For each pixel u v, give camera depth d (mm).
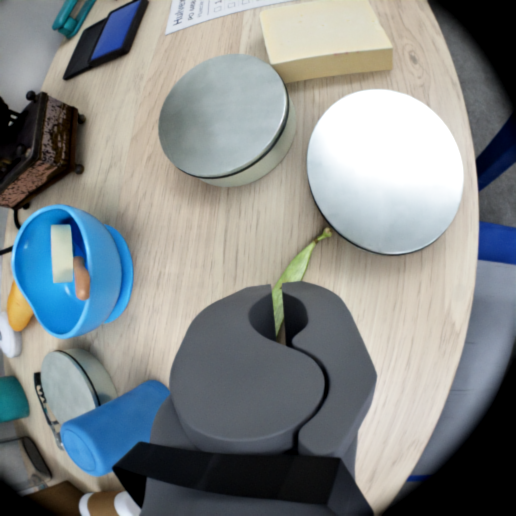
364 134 159
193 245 242
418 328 158
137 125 289
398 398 154
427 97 166
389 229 148
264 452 57
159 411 84
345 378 69
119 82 316
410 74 173
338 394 63
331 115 170
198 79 220
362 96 161
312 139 174
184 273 243
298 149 212
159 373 243
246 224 224
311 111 210
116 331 270
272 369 81
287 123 195
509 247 516
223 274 228
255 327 130
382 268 176
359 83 193
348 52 170
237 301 138
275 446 57
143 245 265
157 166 269
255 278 216
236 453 58
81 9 417
